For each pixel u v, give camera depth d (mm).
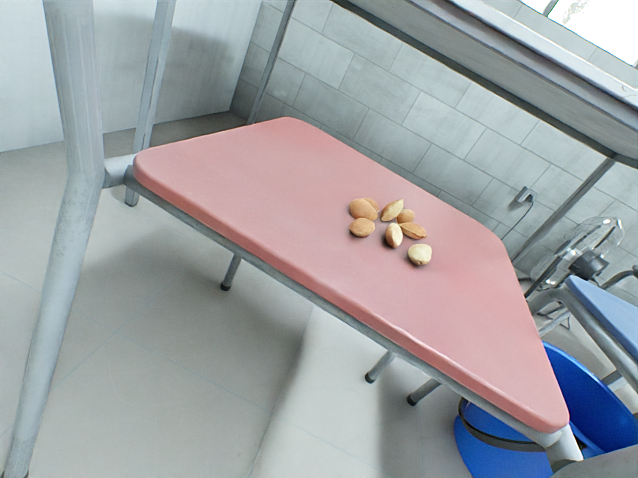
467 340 244
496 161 1755
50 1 157
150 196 252
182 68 1338
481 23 553
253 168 318
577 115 899
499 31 553
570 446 223
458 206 1903
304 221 278
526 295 1522
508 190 1807
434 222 441
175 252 822
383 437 669
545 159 1702
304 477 544
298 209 291
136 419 503
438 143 1776
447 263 346
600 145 1186
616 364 409
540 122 1635
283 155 386
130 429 490
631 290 1907
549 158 1696
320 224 287
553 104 935
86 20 168
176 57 1269
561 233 1849
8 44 727
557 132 1638
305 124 557
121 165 252
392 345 238
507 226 1894
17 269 607
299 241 249
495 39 559
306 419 626
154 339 617
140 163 237
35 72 810
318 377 715
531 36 535
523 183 1775
